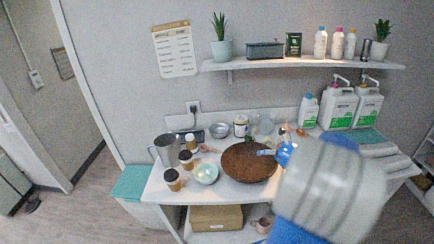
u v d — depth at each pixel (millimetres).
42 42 1463
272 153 550
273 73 869
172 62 868
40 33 1417
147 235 1349
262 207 1242
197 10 714
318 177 125
